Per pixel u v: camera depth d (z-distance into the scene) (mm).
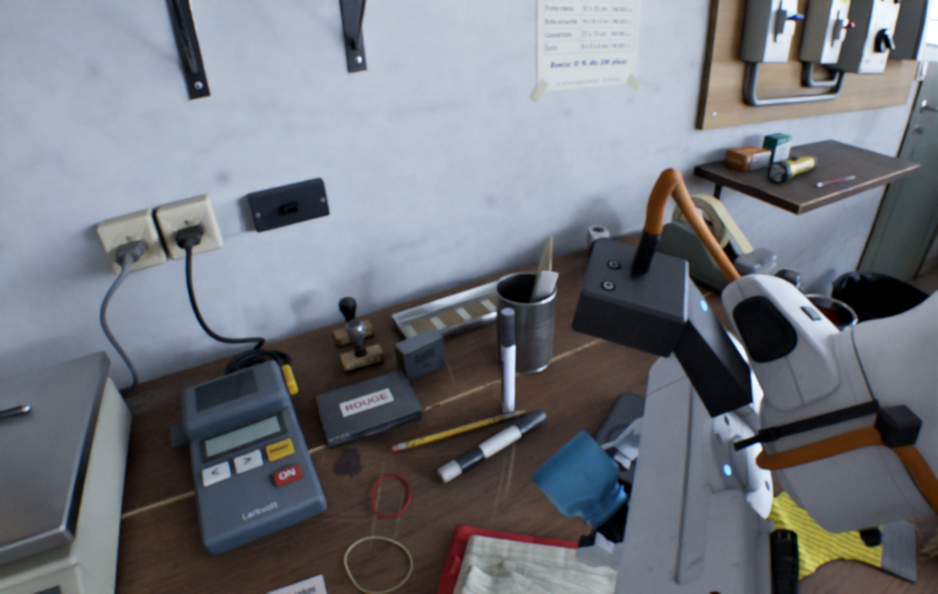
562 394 567
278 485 434
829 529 181
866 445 153
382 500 453
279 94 551
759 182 864
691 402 283
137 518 430
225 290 633
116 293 562
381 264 730
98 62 442
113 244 505
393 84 610
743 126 976
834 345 189
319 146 605
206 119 525
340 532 423
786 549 181
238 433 483
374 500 453
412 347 584
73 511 326
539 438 512
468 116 681
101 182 498
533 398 564
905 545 356
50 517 311
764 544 192
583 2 671
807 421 177
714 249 262
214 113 526
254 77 529
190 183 549
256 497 424
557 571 372
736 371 195
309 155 604
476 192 748
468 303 739
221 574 384
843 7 847
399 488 464
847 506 169
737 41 828
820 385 178
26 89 419
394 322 688
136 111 484
